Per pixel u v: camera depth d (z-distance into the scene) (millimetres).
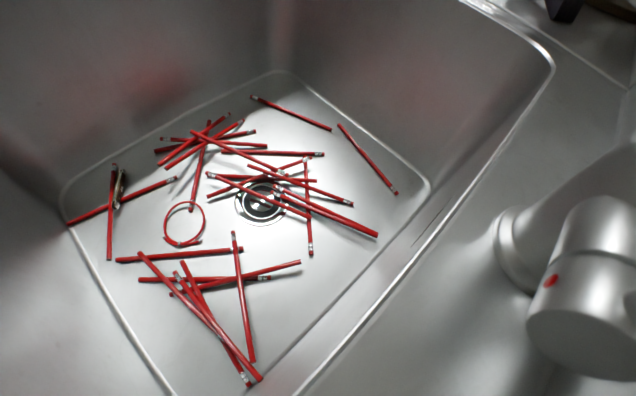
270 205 447
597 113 227
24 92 296
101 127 409
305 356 164
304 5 481
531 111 206
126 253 380
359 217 462
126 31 347
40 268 247
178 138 460
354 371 103
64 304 246
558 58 271
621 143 85
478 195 154
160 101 463
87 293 305
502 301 124
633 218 74
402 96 456
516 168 170
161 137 452
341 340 111
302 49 553
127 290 356
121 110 418
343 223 430
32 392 145
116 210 409
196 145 490
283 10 507
